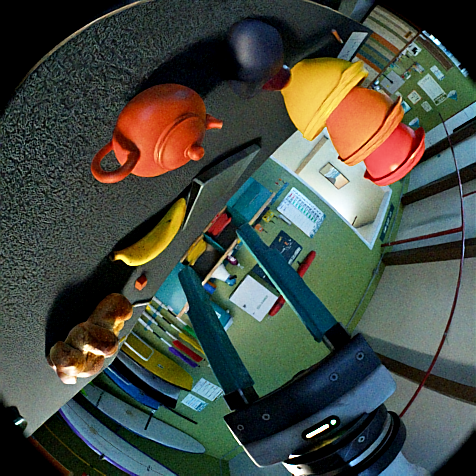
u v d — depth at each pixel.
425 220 2.225
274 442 0.058
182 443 1.673
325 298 2.527
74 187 0.099
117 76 0.058
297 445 0.054
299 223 2.539
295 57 0.191
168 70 0.089
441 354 0.942
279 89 0.175
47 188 0.070
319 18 0.088
